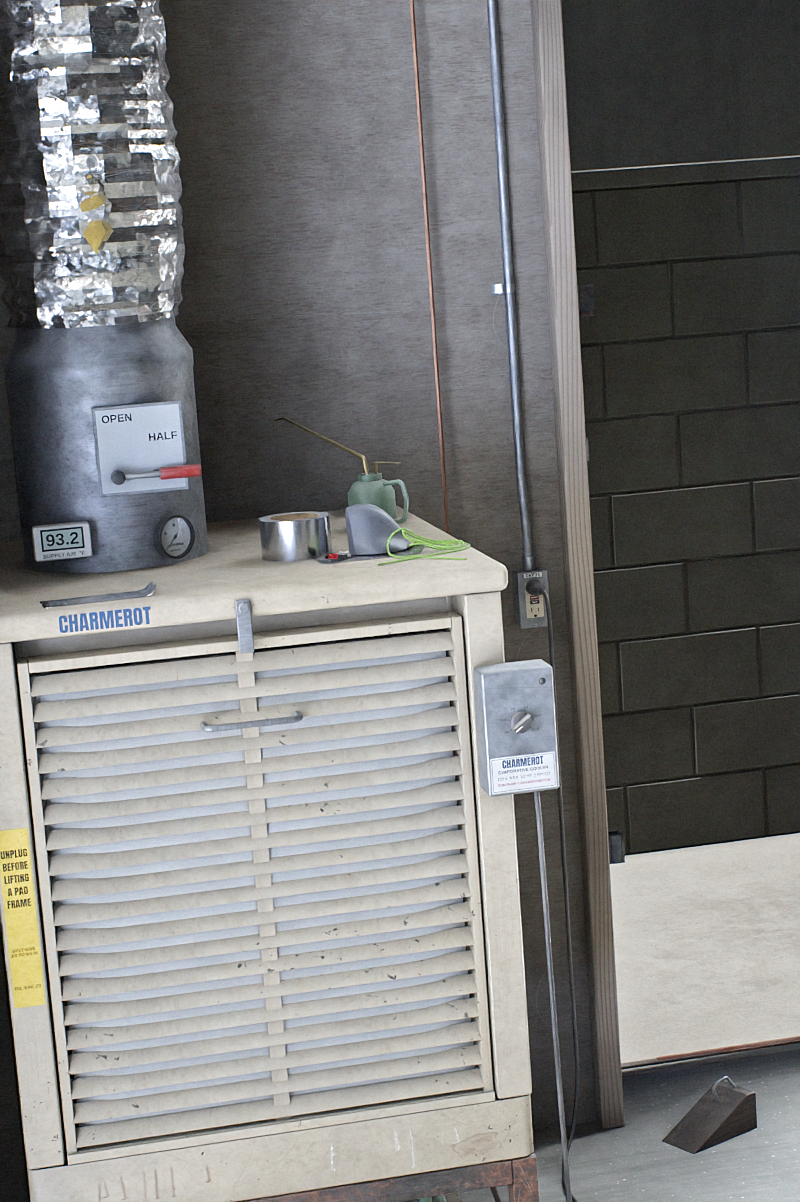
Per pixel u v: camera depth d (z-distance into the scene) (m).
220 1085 3.446
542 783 3.393
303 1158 3.470
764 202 6.008
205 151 4.011
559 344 4.153
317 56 4.025
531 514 4.239
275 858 3.406
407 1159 3.506
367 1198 3.503
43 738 3.299
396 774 3.418
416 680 3.412
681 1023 4.948
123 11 3.477
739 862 6.085
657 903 5.787
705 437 6.078
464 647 3.420
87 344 3.535
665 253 5.975
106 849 3.352
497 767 3.375
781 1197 4.071
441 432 4.144
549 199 4.108
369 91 4.054
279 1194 3.473
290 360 4.100
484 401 4.187
